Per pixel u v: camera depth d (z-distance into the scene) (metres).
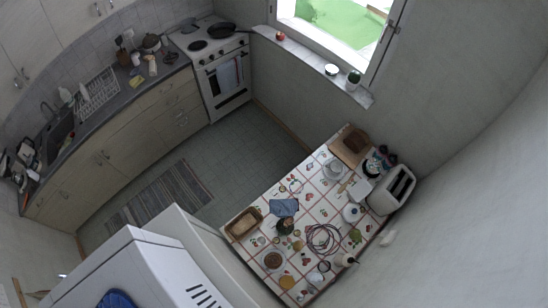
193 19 1.538
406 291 0.385
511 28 0.211
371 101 1.054
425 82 0.729
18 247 0.538
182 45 1.457
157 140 1.705
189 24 1.464
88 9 0.707
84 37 0.986
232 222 1.003
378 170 1.098
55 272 0.846
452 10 0.410
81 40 0.980
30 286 0.443
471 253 0.261
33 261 0.644
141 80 1.263
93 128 1.096
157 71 1.316
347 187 1.125
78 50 1.015
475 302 0.146
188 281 0.346
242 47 1.595
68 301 0.190
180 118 1.735
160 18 1.403
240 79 1.766
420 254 0.480
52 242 1.043
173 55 1.390
